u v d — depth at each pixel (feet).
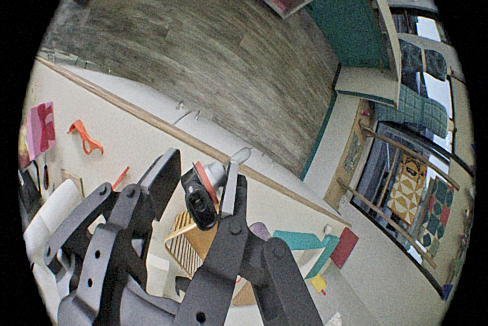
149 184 0.182
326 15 2.539
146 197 0.179
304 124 4.664
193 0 2.246
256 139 4.220
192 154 0.825
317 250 1.525
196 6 2.353
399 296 1.334
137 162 0.700
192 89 3.151
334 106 4.567
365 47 2.369
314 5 2.492
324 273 3.351
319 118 4.830
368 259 2.994
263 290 0.172
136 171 0.712
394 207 2.243
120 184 0.681
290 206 1.280
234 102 3.644
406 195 1.916
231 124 3.815
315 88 4.353
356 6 1.491
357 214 3.966
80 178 0.482
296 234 1.417
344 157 3.869
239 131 3.960
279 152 4.657
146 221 0.179
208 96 3.357
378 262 2.605
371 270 2.730
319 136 4.951
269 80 3.751
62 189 0.297
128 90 0.937
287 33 3.383
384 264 2.368
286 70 3.805
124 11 1.467
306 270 1.566
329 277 3.253
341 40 2.963
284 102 4.137
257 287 0.174
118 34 1.691
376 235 3.021
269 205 1.176
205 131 1.424
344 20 2.215
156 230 0.884
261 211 1.166
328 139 4.551
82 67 0.665
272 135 4.363
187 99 3.188
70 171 0.418
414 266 1.244
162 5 1.972
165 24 2.251
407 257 1.632
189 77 3.019
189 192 0.228
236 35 3.017
